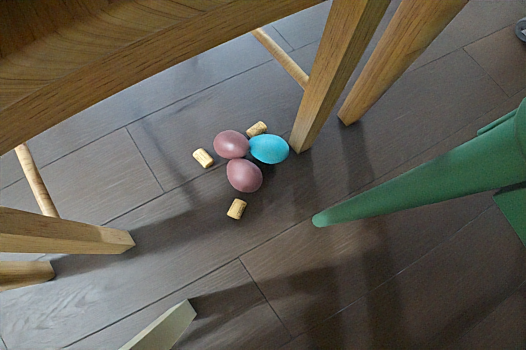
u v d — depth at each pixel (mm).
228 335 474
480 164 144
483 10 713
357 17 226
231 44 641
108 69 148
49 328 463
